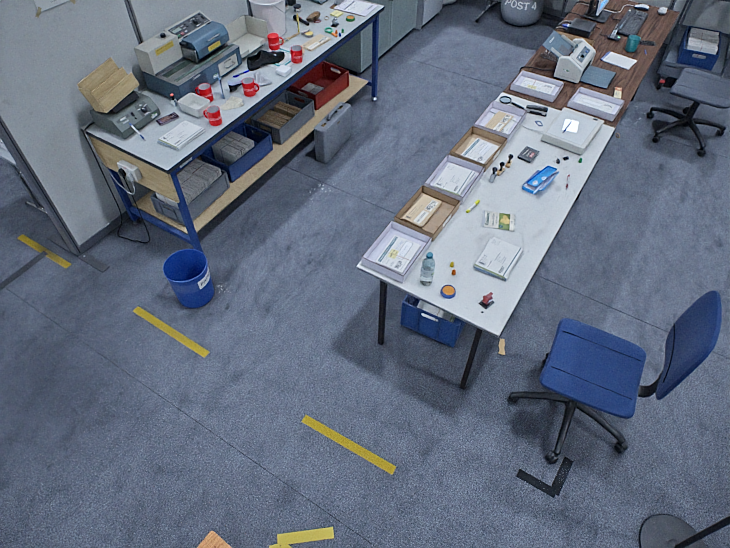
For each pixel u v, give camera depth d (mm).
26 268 3688
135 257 3745
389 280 2617
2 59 2805
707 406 2989
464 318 2470
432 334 3261
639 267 3634
